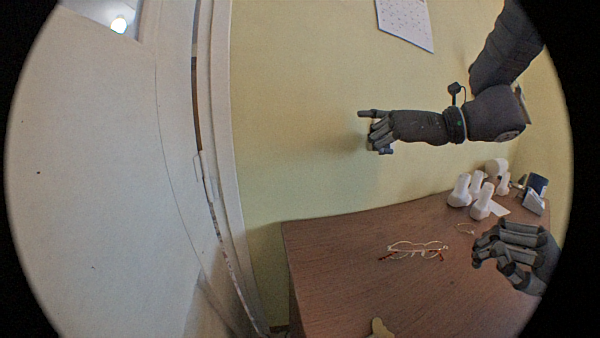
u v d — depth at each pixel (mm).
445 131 181
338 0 221
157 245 131
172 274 143
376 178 376
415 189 423
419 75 301
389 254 225
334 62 269
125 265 79
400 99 316
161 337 80
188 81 219
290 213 365
